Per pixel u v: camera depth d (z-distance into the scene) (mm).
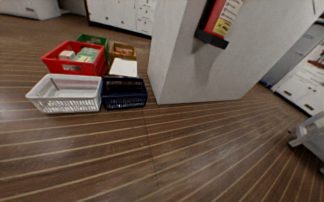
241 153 649
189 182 438
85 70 575
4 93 456
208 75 725
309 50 1942
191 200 391
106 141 460
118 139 484
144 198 356
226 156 598
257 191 489
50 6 1514
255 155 672
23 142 353
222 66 709
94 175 359
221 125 804
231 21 356
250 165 598
